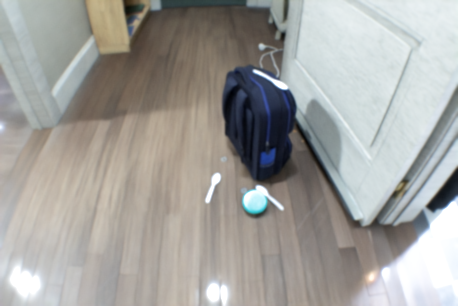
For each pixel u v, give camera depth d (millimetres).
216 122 1491
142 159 1314
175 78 1782
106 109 1574
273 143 1097
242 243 1037
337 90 1097
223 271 963
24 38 1110
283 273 957
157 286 920
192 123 1485
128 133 1435
